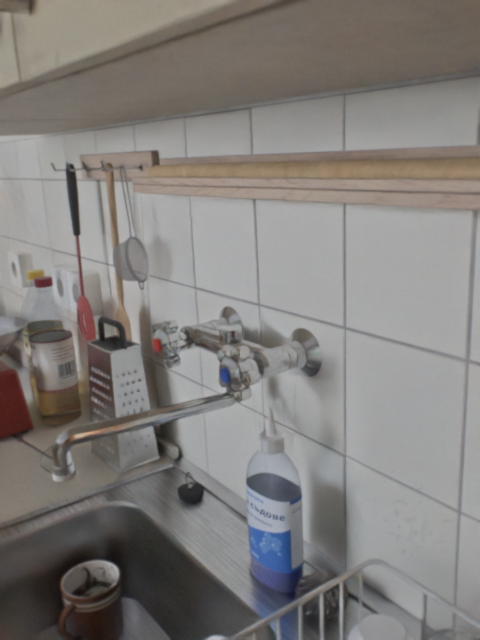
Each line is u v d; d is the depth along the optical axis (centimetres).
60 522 89.2
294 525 69.5
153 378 108.1
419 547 64.2
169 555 84.4
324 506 75.9
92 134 108.8
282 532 69.4
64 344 117.2
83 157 110.4
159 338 78.0
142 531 90.7
